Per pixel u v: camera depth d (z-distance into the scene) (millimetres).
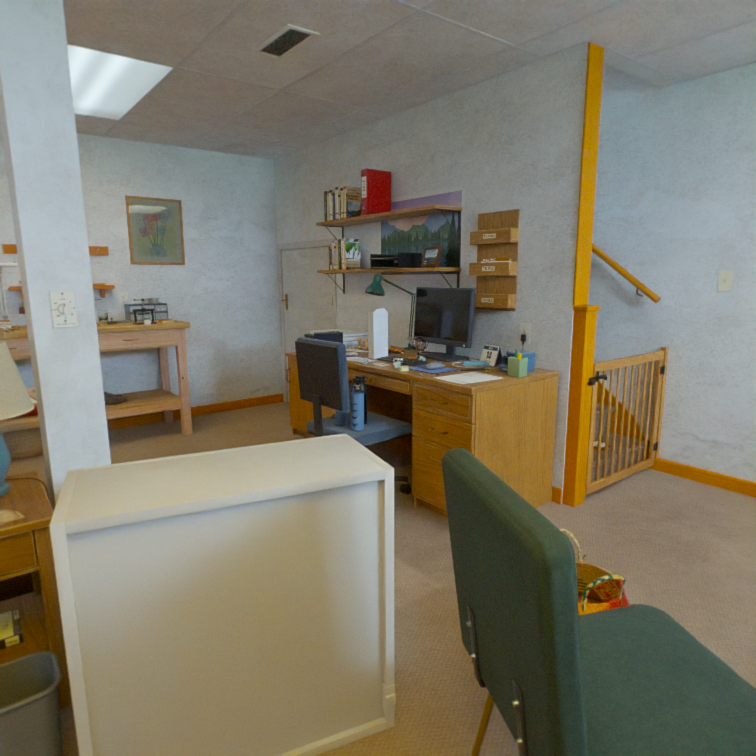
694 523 2744
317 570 1360
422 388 2767
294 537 1319
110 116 3680
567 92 2672
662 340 3367
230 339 5060
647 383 3474
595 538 2596
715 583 2212
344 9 2227
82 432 1805
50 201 1658
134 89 3156
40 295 1677
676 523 2745
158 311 4463
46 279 1681
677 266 3245
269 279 5213
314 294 4783
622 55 2712
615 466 3305
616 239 3521
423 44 2572
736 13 2288
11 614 1703
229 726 1333
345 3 2178
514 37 2503
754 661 1766
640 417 3283
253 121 3826
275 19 2309
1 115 1649
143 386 4644
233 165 4842
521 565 811
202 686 1286
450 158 3330
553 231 2827
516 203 2988
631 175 3396
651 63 2827
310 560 1347
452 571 2317
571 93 2657
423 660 1783
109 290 4375
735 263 3004
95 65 2795
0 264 3510
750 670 1726
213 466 1404
